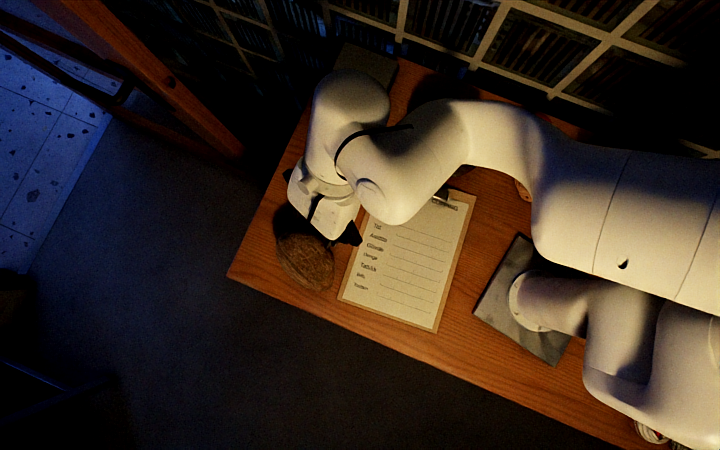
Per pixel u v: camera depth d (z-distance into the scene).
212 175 1.717
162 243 1.667
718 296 0.180
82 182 1.708
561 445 1.547
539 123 0.269
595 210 0.206
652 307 0.435
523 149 0.297
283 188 0.790
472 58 0.850
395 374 1.586
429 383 1.581
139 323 1.613
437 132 0.321
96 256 1.657
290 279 0.760
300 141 0.806
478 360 0.738
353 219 0.499
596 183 0.208
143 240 1.669
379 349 1.602
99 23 0.523
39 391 1.343
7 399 1.338
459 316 0.751
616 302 0.456
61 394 1.316
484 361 0.738
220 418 1.556
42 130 1.746
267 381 1.579
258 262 0.765
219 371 1.584
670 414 0.349
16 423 1.121
